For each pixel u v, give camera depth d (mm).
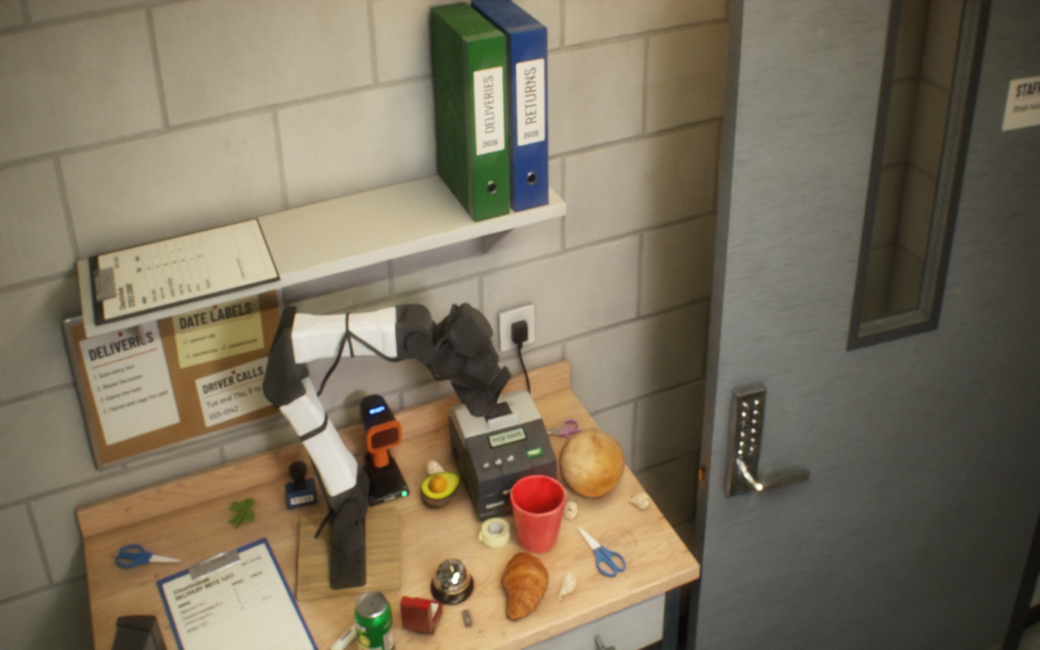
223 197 1989
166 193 1939
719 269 1891
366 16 1961
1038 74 1904
